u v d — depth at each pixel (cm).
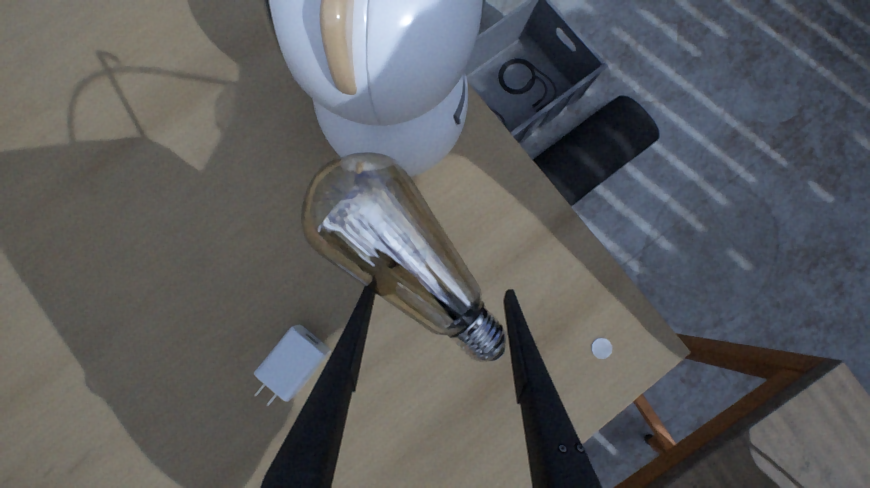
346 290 31.7
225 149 33.4
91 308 31.6
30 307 31.7
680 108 118.3
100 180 33.1
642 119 109.3
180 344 31.2
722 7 122.9
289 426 30.3
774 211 113.7
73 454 30.1
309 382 30.7
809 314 109.6
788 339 108.6
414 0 15.3
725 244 112.5
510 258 32.0
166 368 30.9
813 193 114.4
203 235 32.4
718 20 122.3
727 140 116.8
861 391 37.8
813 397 37.7
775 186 114.7
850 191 114.4
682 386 107.1
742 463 36.9
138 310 31.6
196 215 32.6
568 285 31.6
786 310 109.8
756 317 109.5
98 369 31.0
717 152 116.3
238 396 30.6
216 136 33.6
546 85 118.4
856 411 37.5
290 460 12.1
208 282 31.9
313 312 31.5
